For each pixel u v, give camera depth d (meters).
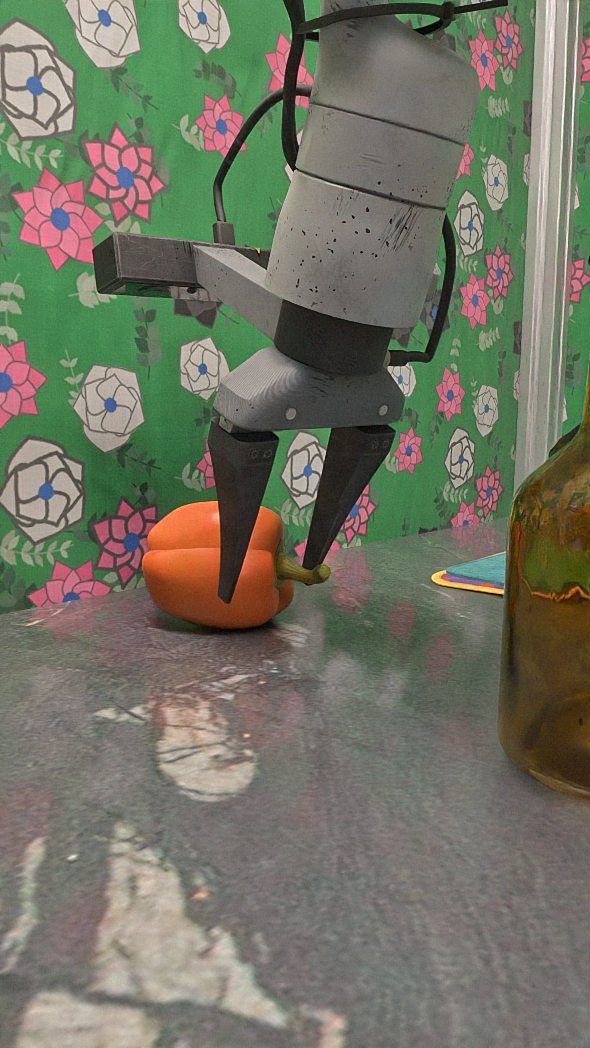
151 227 0.526
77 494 0.509
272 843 0.233
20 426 0.475
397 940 0.191
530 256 0.889
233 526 0.390
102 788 0.265
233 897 0.207
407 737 0.310
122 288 0.421
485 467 0.882
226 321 0.584
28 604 0.493
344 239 0.319
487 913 0.201
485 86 0.797
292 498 0.658
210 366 0.577
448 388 0.810
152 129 0.517
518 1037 0.160
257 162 0.587
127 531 0.541
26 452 0.480
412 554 0.691
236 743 0.302
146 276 0.414
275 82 0.591
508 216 0.858
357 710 0.337
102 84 0.487
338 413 0.377
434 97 0.297
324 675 0.380
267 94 0.586
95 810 0.250
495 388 0.879
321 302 0.331
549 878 0.216
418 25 0.707
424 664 0.398
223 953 0.185
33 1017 0.164
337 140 0.308
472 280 0.820
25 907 0.201
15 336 0.466
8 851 0.226
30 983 0.174
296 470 0.657
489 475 0.891
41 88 0.458
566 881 0.215
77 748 0.295
